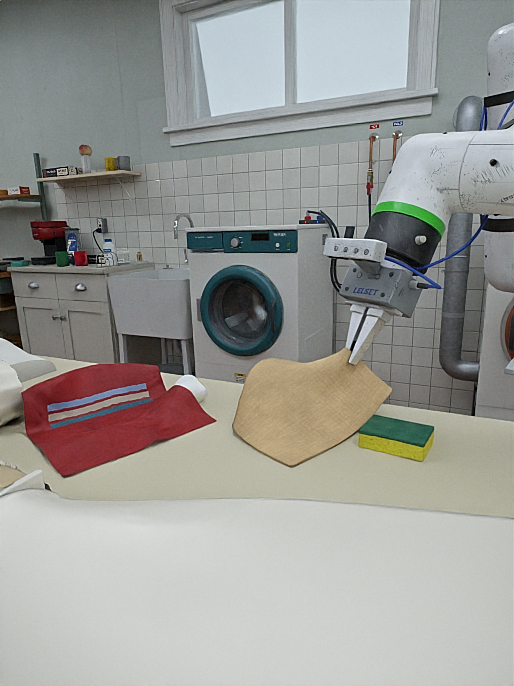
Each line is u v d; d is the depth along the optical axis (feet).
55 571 1.145
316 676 0.927
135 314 8.787
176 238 9.273
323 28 8.216
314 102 8.486
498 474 1.665
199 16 9.061
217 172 9.409
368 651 0.978
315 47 8.349
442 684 0.904
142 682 0.910
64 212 11.519
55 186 11.447
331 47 8.232
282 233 6.832
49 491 1.479
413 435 1.815
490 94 2.922
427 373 8.496
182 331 8.419
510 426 2.044
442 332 7.347
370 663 0.952
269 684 0.913
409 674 0.926
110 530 1.312
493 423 2.079
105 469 1.781
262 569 1.219
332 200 8.515
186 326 8.413
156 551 1.266
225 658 0.967
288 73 8.566
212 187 9.540
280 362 2.299
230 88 9.233
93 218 11.150
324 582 1.170
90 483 1.686
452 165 1.938
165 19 9.098
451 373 7.397
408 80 7.731
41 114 11.124
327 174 8.443
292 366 2.188
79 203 11.233
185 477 1.707
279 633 1.027
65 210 11.489
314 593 1.136
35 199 11.399
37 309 10.525
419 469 1.714
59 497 1.501
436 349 8.324
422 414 2.198
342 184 8.367
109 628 1.018
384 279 2.046
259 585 1.165
